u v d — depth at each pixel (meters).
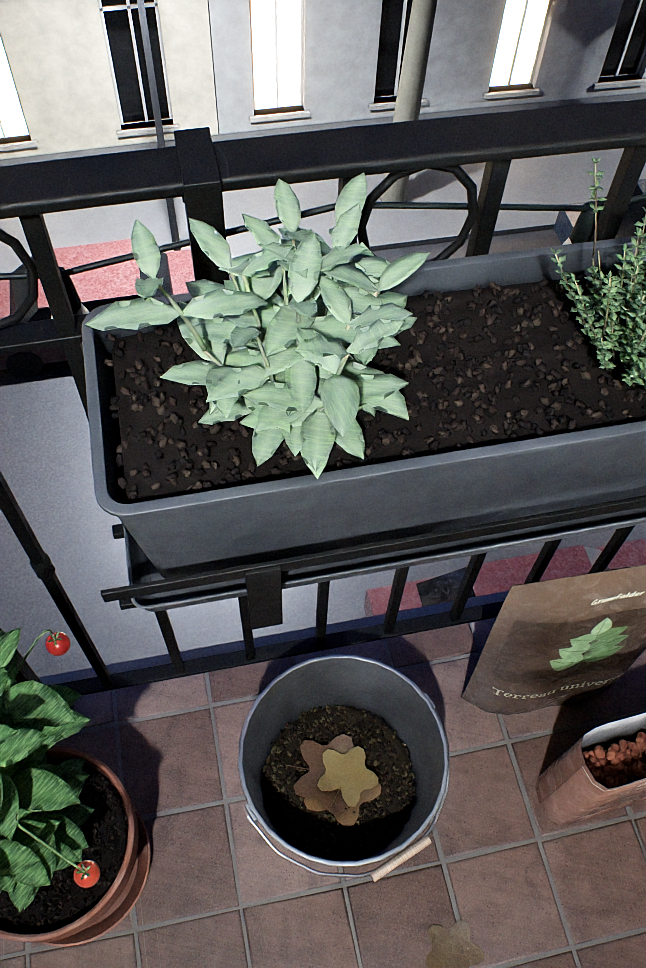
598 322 0.593
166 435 0.575
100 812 1.134
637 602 1.122
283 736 1.268
